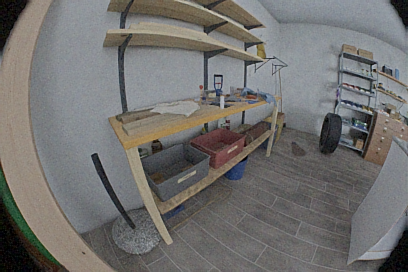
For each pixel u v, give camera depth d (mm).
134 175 460
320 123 2326
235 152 1093
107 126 701
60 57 356
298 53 2249
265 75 2159
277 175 1416
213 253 660
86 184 622
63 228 187
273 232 769
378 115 1008
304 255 501
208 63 1179
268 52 2088
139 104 833
